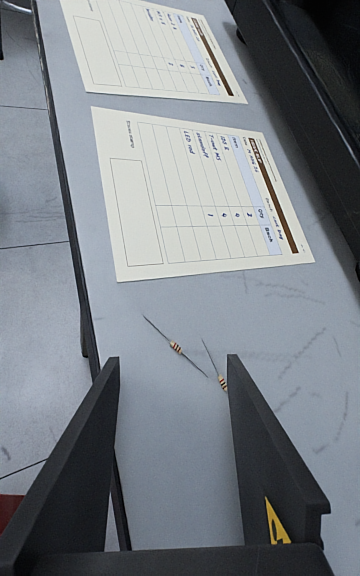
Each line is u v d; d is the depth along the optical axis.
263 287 0.175
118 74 0.204
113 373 0.107
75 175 0.158
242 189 0.203
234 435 0.107
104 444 0.092
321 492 0.051
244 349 0.153
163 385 0.131
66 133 0.167
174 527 0.111
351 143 0.191
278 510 0.062
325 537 0.130
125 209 0.161
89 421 0.076
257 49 0.251
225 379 0.143
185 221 0.173
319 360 0.169
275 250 0.191
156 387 0.129
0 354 0.876
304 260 0.198
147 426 0.122
